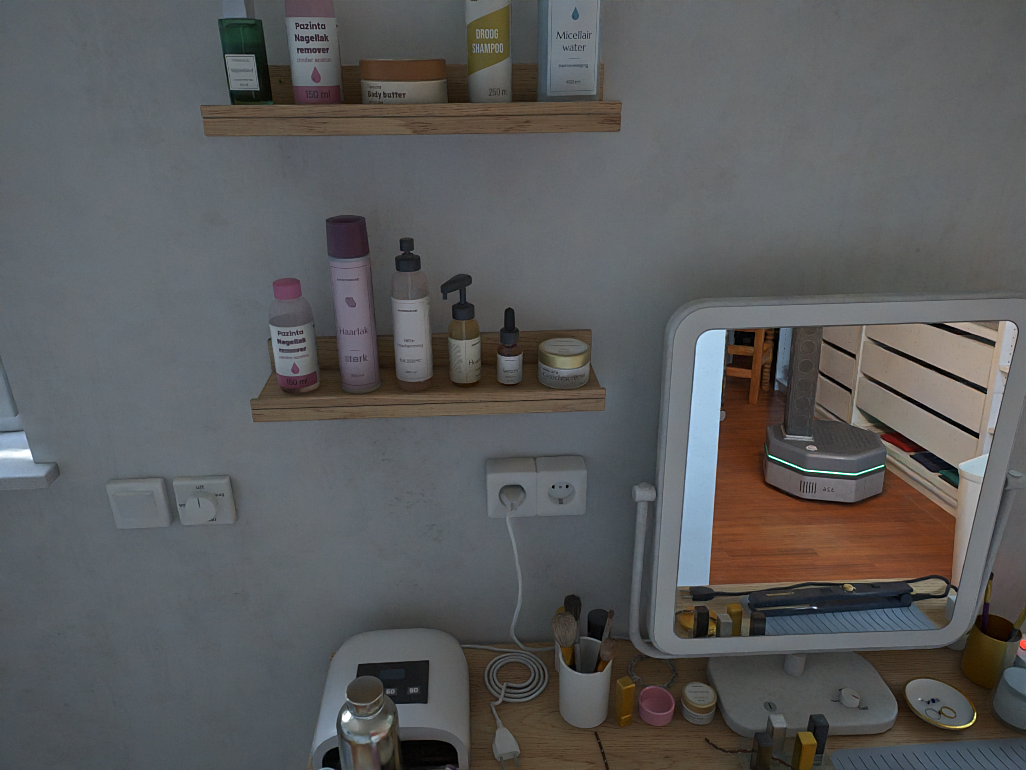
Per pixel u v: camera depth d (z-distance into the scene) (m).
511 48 0.813
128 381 1.024
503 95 0.820
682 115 0.922
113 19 0.848
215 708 1.273
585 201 0.958
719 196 0.966
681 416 0.956
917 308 0.923
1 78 0.866
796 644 1.091
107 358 1.009
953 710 1.106
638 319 1.029
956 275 1.029
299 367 0.932
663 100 0.914
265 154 0.914
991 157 0.966
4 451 1.097
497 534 1.162
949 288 1.036
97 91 0.877
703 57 0.897
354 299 0.901
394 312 0.917
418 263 0.900
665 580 1.041
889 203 0.983
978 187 0.981
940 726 1.070
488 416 1.077
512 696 1.132
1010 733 1.081
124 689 1.244
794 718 1.071
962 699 1.115
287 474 1.097
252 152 0.912
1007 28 0.905
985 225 1.002
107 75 0.870
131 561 1.143
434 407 0.927
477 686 1.155
